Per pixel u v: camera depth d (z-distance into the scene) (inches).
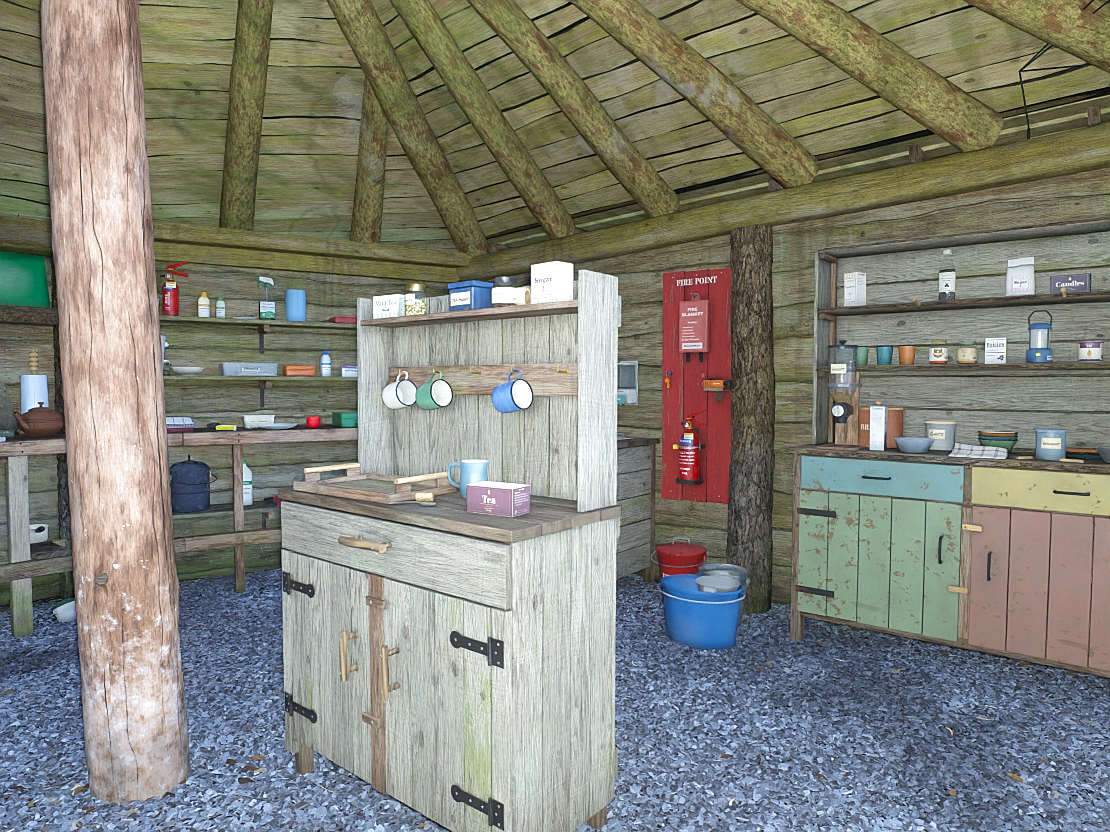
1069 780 79.92
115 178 72.74
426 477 75.62
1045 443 103.09
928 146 131.72
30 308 137.17
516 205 176.86
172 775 78.40
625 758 86.17
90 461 73.24
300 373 166.66
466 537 61.88
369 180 158.26
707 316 151.93
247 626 132.37
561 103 131.06
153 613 76.61
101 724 75.13
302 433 157.80
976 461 106.62
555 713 64.46
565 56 128.73
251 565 170.71
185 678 108.32
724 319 150.78
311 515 77.00
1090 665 97.91
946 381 124.07
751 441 139.95
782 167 131.75
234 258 163.23
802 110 127.38
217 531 166.52
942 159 118.25
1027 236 113.37
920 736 90.85
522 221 183.13
